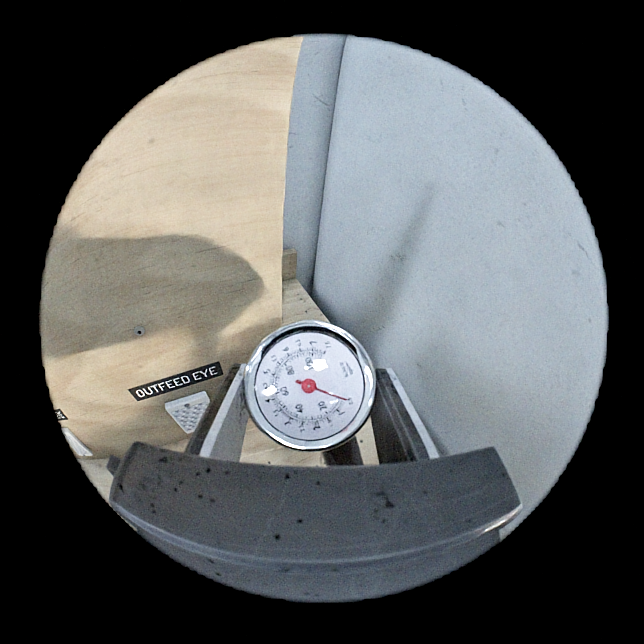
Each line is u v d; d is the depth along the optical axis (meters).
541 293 0.163
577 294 0.128
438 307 0.278
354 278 0.416
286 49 0.067
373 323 0.403
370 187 0.316
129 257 0.107
